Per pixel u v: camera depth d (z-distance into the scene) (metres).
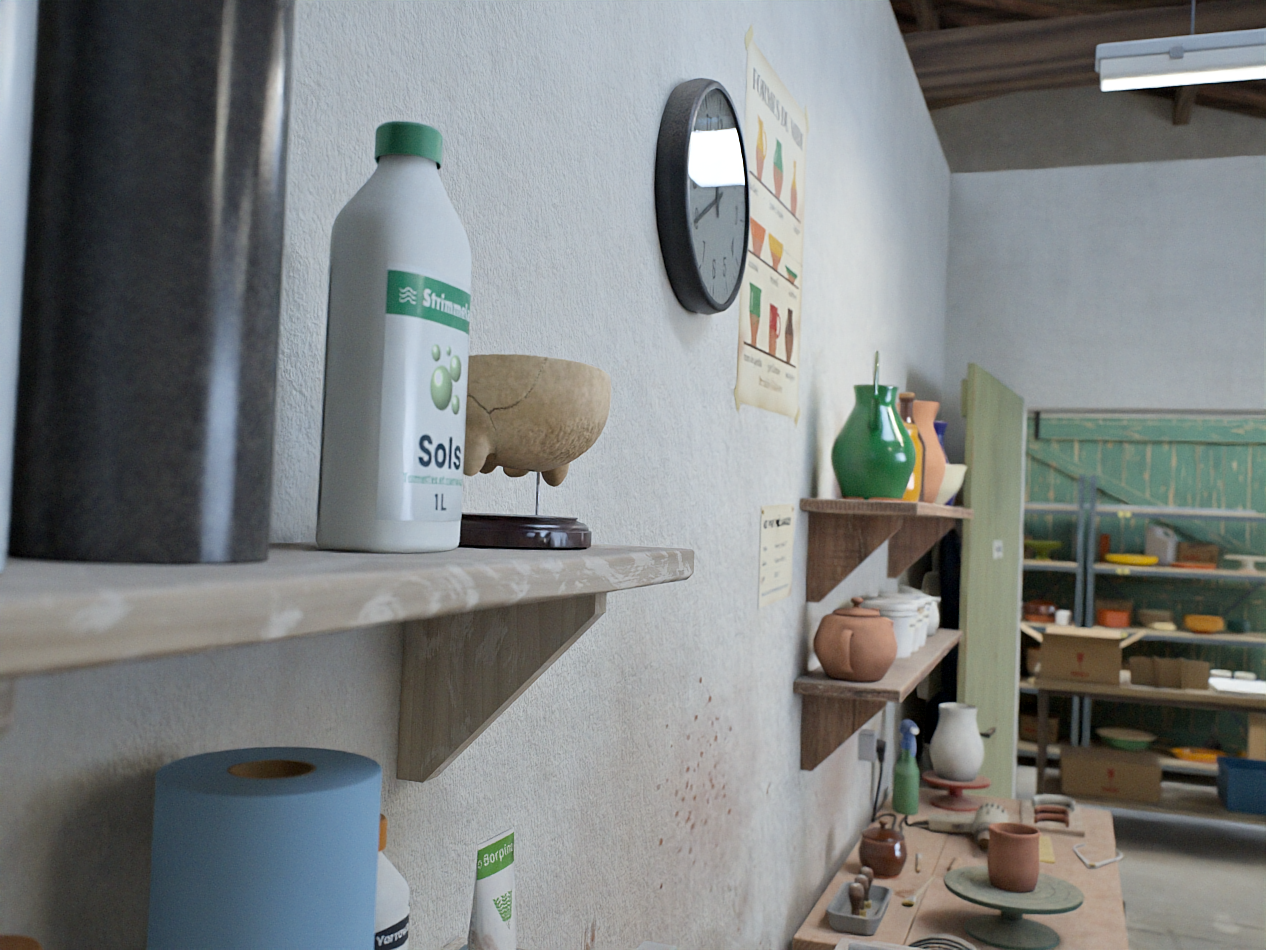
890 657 2.181
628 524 1.359
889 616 2.570
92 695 0.620
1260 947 4.704
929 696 3.600
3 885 0.572
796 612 2.203
